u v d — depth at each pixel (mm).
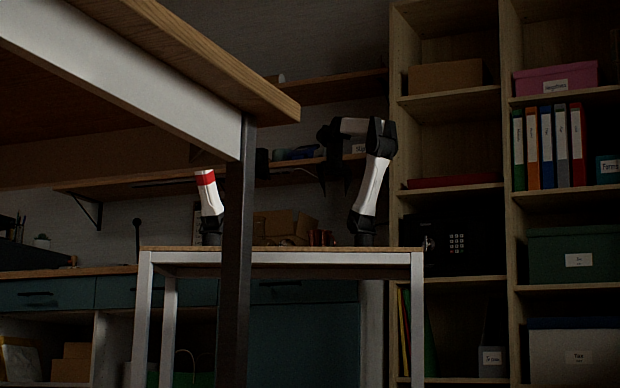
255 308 3269
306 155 3770
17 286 3783
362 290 3135
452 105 3514
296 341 3167
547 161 3184
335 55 4091
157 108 1012
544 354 3060
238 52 4331
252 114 1209
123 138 1284
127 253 4338
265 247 2738
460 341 3509
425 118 3679
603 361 2967
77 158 1313
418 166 3694
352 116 3980
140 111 989
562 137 3174
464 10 3589
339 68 4066
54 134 1322
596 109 3340
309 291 3191
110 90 934
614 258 3027
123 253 4349
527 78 3343
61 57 867
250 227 1178
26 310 3731
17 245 4072
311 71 4127
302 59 4163
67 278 3677
